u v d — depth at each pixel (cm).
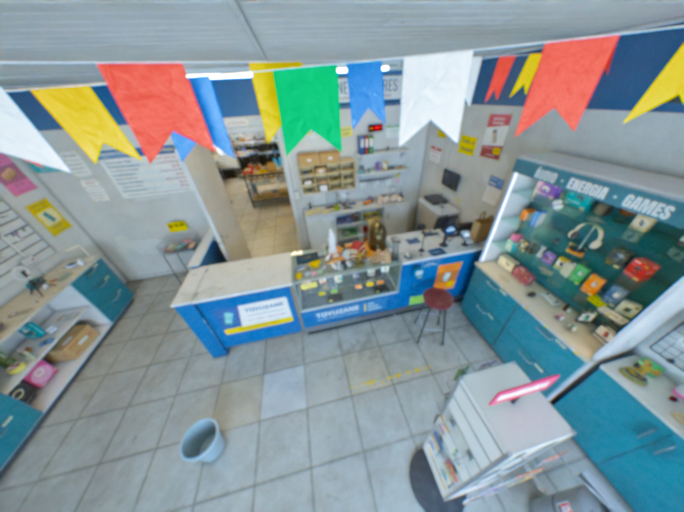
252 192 670.7
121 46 109.0
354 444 193.9
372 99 62.8
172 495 174.2
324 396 225.9
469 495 166.5
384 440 195.1
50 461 194.9
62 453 199.0
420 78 42.7
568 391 196.0
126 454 196.2
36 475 187.8
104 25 79.9
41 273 269.2
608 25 127.7
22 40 91.0
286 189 653.8
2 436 188.3
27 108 247.4
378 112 65.2
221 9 72.2
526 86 106.7
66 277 264.4
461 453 101.9
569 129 174.8
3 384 204.5
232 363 259.1
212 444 177.1
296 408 218.5
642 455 142.2
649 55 130.9
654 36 128.1
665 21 122.2
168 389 239.1
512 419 79.3
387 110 326.9
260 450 193.8
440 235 283.0
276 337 284.3
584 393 169.4
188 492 175.1
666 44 124.6
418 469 177.1
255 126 302.9
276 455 190.6
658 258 140.3
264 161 862.7
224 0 65.9
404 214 395.8
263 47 129.9
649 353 152.5
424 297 240.1
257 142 822.0
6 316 219.4
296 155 334.7
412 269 252.4
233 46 123.0
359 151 338.3
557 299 202.5
